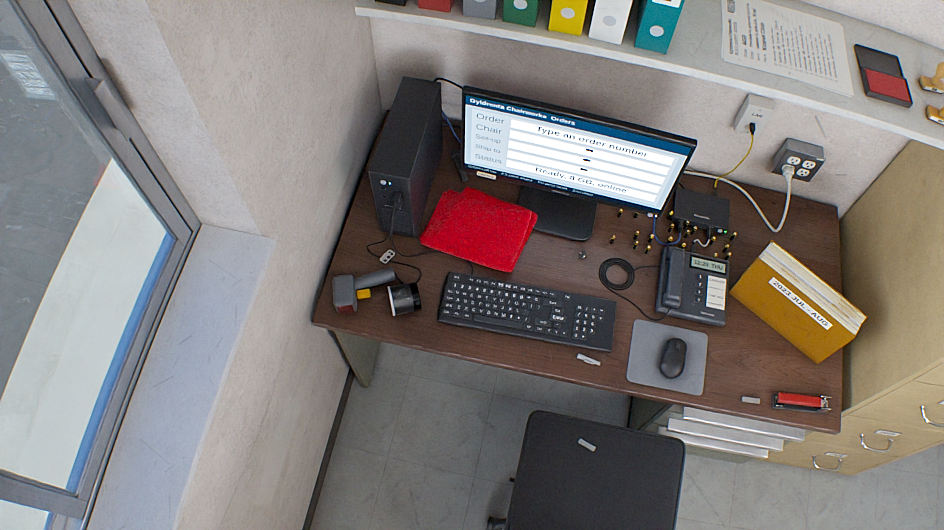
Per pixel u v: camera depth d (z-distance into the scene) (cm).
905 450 183.2
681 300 167.6
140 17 76.5
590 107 177.1
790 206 184.1
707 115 168.0
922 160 143.9
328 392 206.1
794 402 154.4
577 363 163.3
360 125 179.9
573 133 149.6
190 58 87.9
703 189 185.9
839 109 114.4
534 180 170.6
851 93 115.8
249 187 118.5
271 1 108.2
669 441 183.1
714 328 167.5
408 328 166.7
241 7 98.4
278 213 135.4
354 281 166.8
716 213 178.8
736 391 160.2
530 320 166.3
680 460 181.1
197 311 121.7
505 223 176.5
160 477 108.1
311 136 144.5
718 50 119.0
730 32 121.3
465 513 217.2
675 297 164.1
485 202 181.0
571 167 161.3
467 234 175.0
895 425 165.1
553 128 150.0
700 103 164.7
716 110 165.4
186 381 115.8
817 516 215.3
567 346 165.2
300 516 199.5
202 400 114.4
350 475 222.1
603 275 173.2
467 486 221.2
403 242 177.1
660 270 172.1
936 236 133.3
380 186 157.2
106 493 106.3
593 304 168.4
